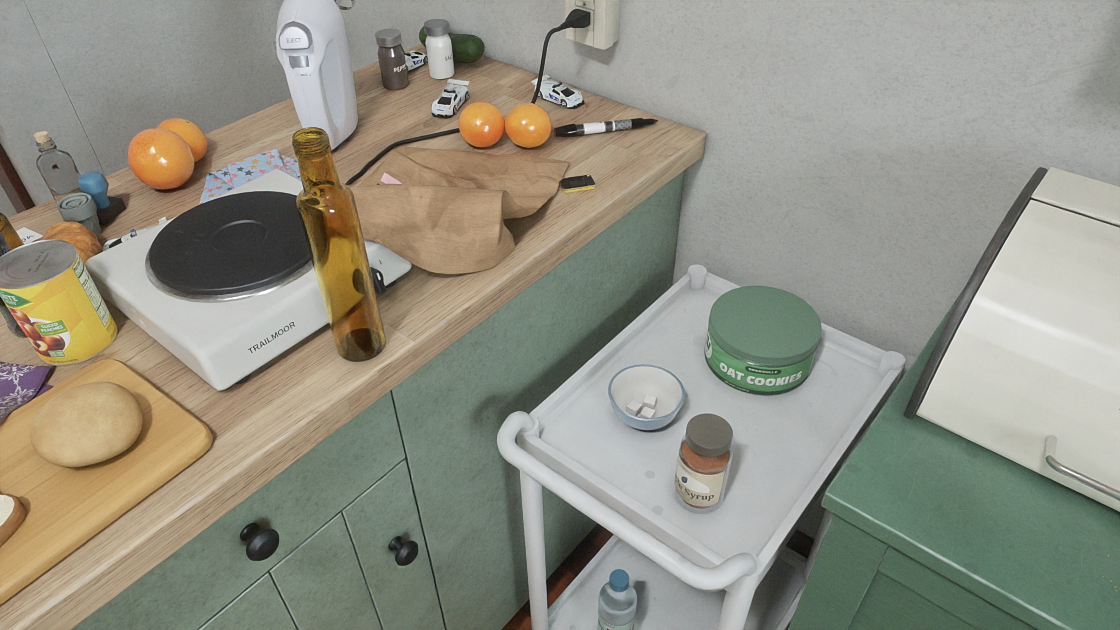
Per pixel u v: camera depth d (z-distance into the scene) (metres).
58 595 0.588
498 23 1.278
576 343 1.144
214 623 0.780
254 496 0.748
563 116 1.161
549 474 0.877
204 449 0.684
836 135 0.995
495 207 0.836
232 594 0.783
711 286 1.222
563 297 1.055
